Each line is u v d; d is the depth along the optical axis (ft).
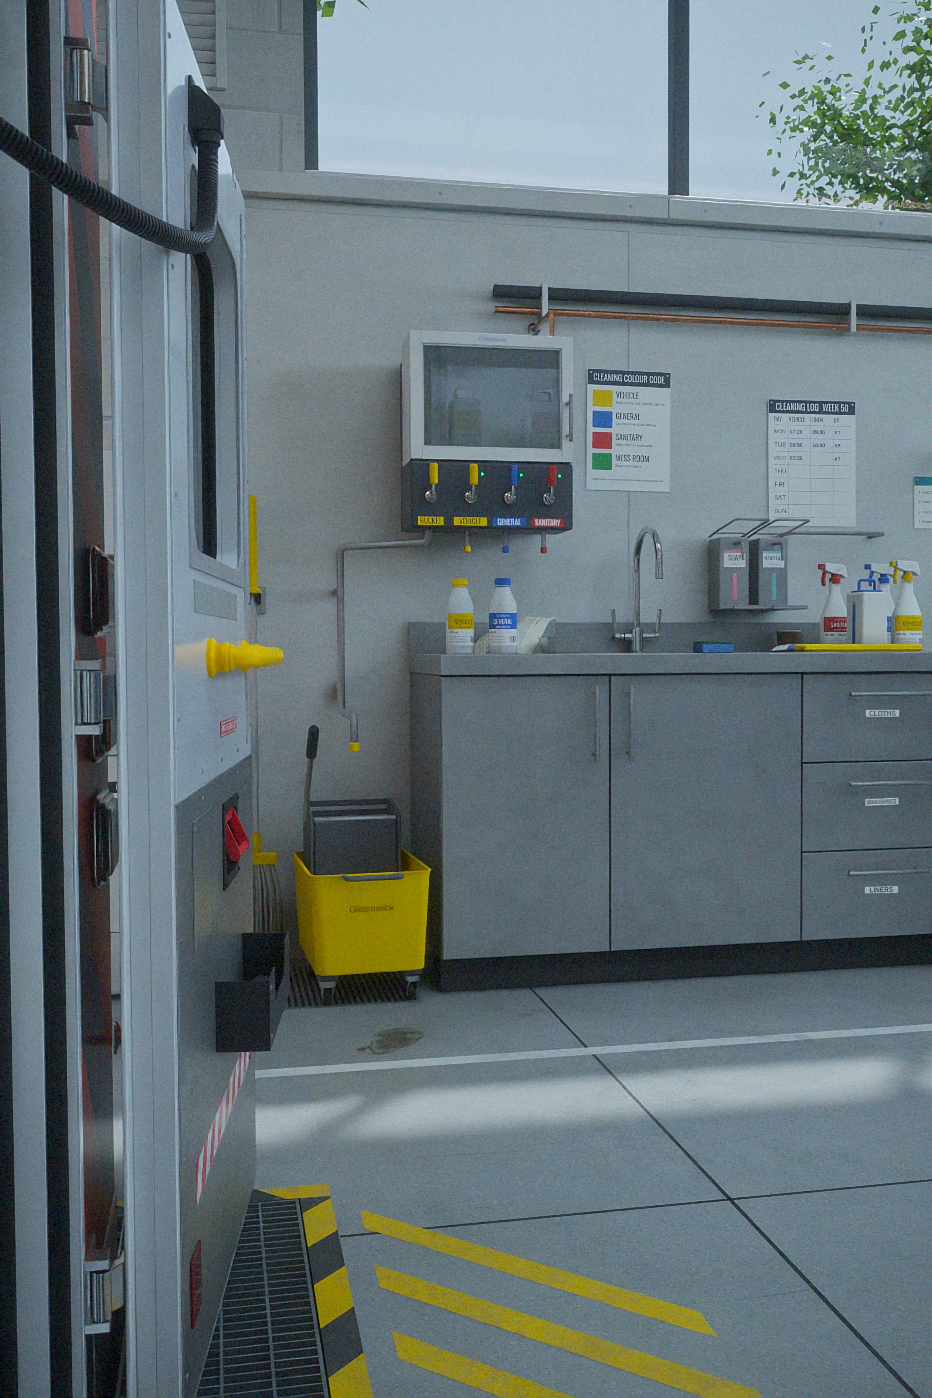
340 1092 8.649
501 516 11.601
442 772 10.883
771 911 11.527
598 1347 5.461
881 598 12.160
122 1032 4.533
